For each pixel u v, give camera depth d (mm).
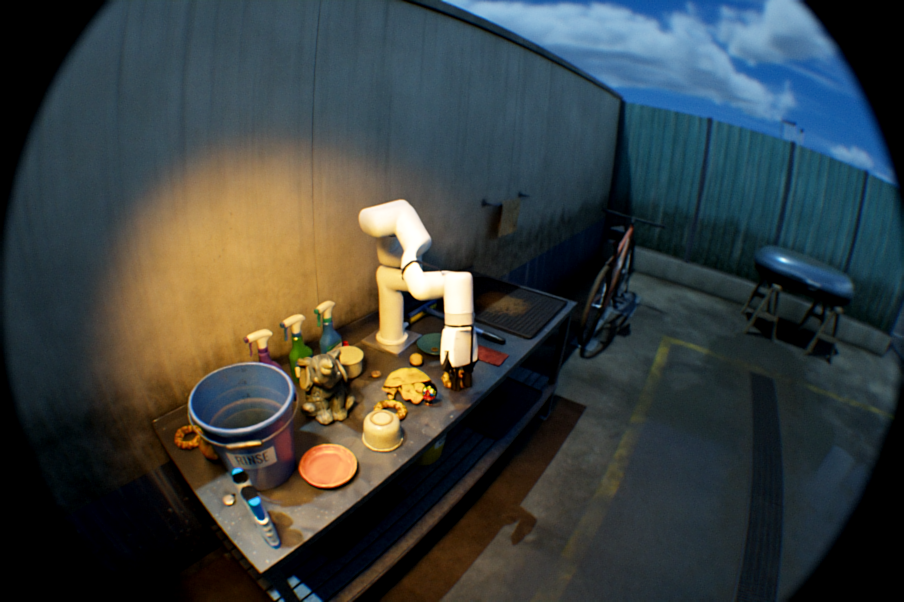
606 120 4049
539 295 2170
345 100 1335
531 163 2741
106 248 787
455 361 1048
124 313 877
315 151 1310
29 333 605
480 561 1483
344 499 926
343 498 929
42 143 529
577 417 2417
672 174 4346
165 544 1065
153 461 1020
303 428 1151
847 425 2034
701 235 4359
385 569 1202
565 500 1810
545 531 1635
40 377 643
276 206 1251
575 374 2856
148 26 654
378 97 1458
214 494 852
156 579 1012
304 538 794
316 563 1170
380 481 998
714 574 1262
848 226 3048
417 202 1863
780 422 2217
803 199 3374
